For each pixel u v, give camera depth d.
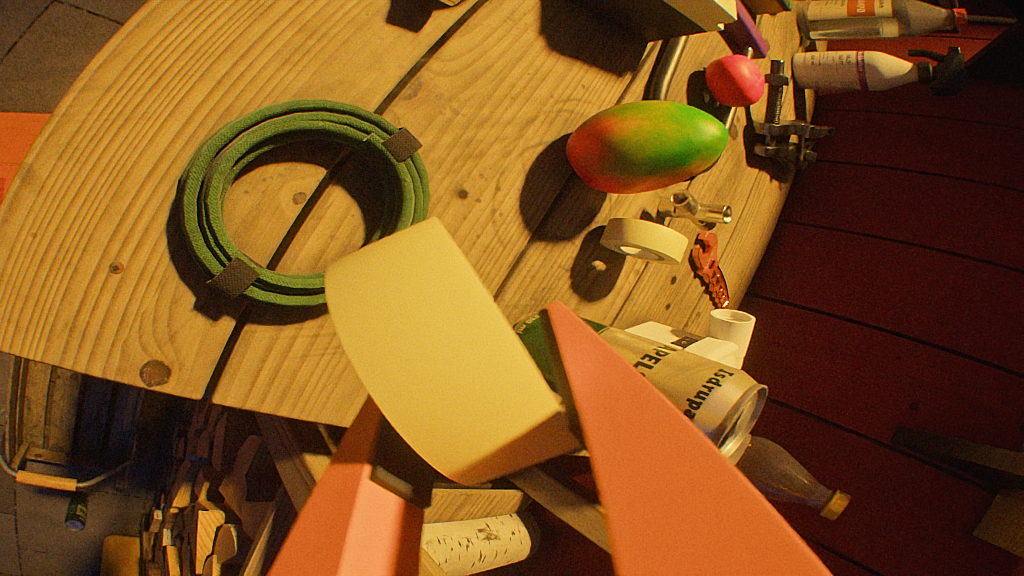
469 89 0.176
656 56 0.227
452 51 0.161
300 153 0.152
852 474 0.312
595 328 0.220
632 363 0.188
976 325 0.250
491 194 0.211
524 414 0.050
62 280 0.120
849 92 0.395
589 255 0.271
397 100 0.162
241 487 0.426
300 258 0.173
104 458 0.872
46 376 0.707
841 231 0.399
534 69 0.188
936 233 0.298
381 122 0.148
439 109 0.174
